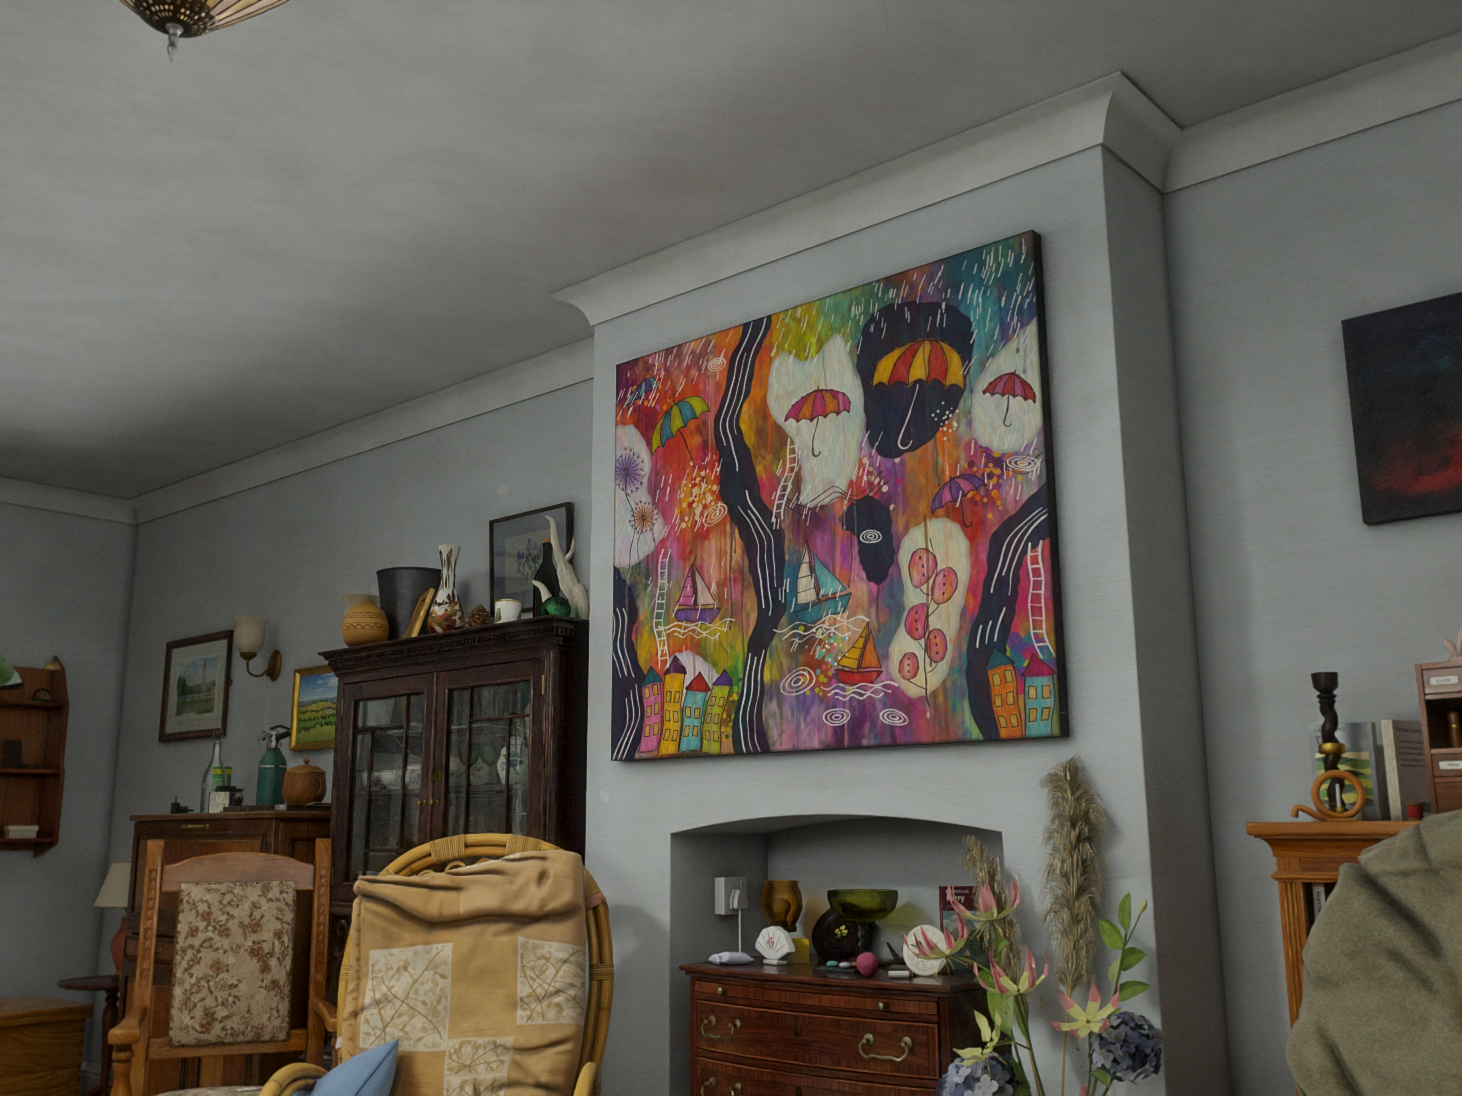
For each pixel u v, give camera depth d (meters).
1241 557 2.734
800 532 3.070
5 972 5.406
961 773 2.742
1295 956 2.238
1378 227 2.656
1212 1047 2.544
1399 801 2.343
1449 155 2.589
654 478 3.415
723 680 3.155
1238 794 2.664
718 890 3.326
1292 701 2.624
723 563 3.213
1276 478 2.712
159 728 5.603
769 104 2.768
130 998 4.537
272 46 2.557
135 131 2.863
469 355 4.207
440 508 4.571
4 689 5.547
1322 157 2.752
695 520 3.296
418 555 4.613
